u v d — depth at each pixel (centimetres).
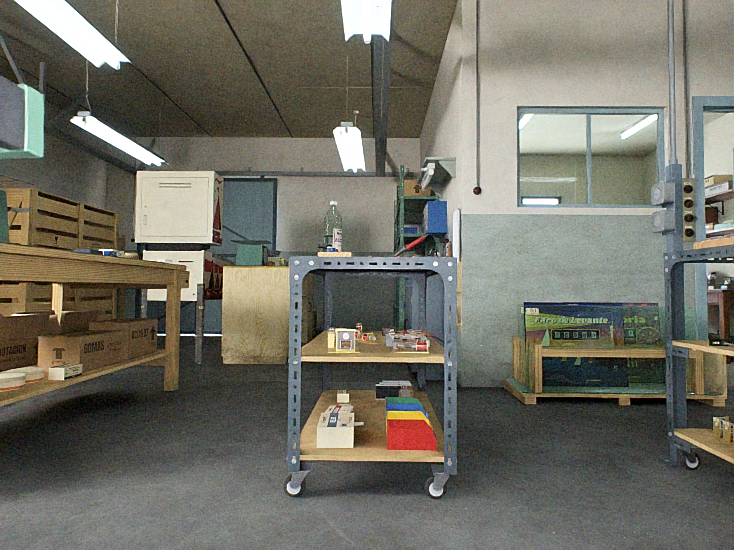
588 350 285.3
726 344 164.0
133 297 692.5
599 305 311.7
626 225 337.4
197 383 337.8
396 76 495.4
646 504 151.5
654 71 341.8
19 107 41.5
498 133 341.6
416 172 694.2
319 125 645.4
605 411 268.6
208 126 653.7
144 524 136.0
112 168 701.2
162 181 433.2
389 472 176.2
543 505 150.2
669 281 185.0
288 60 462.9
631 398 301.8
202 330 428.3
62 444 204.5
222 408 268.1
